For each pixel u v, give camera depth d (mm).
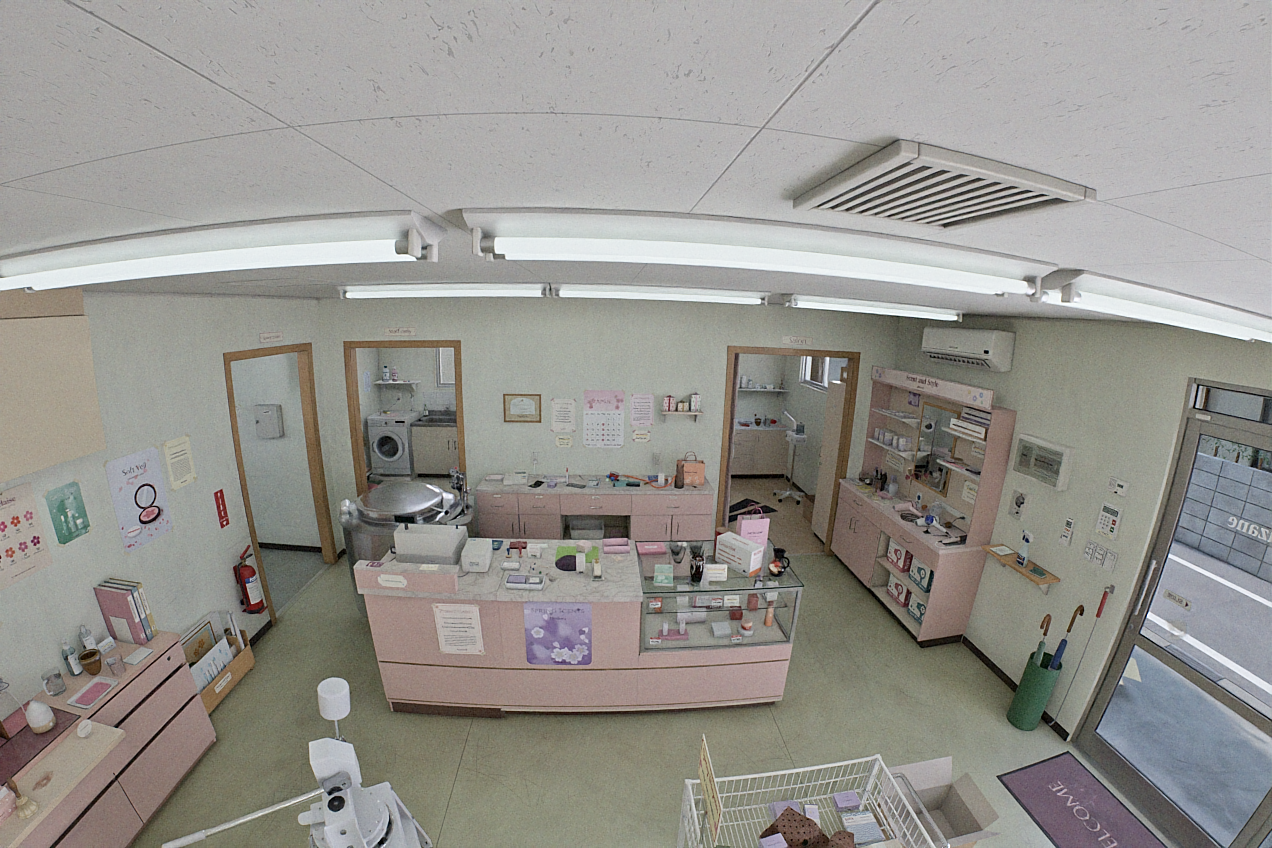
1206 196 353
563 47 286
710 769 1167
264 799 1796
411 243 816
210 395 2602
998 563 2995
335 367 3986
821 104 353
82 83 220
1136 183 377
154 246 752
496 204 758
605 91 355
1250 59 155
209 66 248
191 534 2407
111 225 621
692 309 4153
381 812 1322
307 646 2988
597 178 612
